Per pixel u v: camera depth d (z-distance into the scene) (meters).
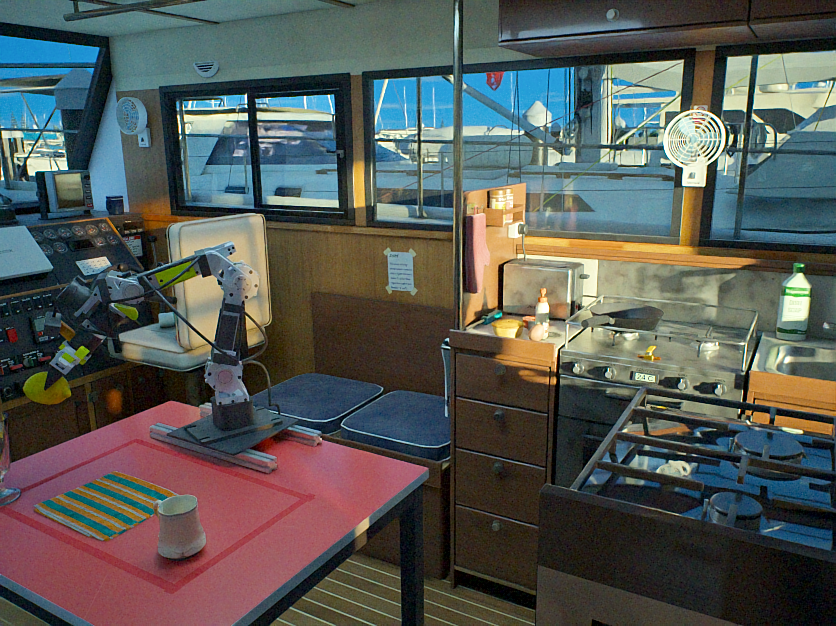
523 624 2.181
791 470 1.131
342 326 3.044
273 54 2.913
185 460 1.630
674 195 2.259
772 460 1.150
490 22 2.406
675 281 2.232
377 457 1.633
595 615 0.955
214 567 1.217
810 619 0.814
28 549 1.279
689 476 1.192
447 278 2.753
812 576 0.802
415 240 2.788
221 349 1.643
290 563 1.226
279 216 3.109
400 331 2.896
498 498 2.186
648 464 1.238
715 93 2.135
